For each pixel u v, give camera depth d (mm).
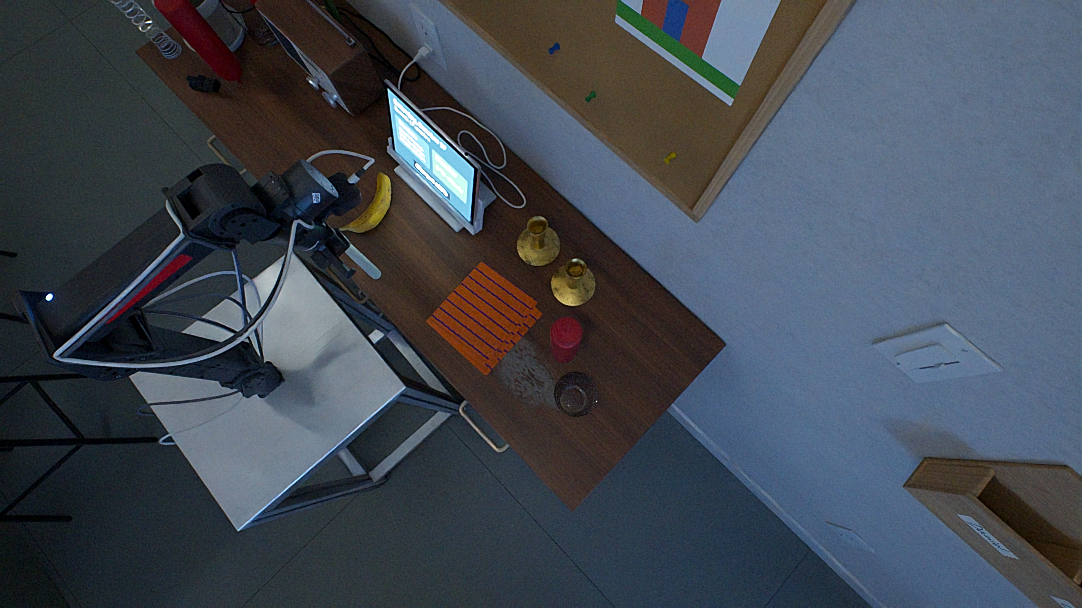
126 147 1968
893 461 796
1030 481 573
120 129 1989
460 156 836
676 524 1619
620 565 1587
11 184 1925
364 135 1053
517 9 642
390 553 1595
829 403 814
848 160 449
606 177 822
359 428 951
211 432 940
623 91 600
